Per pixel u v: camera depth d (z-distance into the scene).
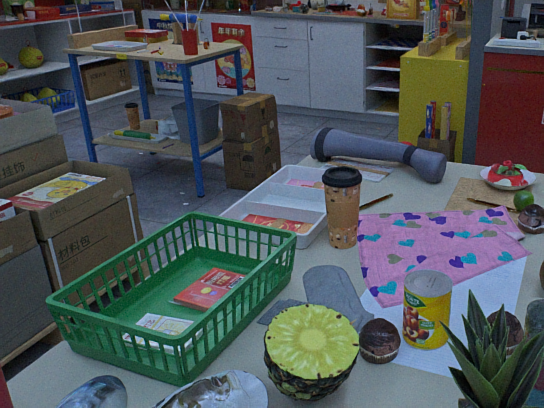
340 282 1.007
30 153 2.035
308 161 1.596
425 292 0.817
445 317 0.834
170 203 3.051
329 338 0.729
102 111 4.722
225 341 0.827
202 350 0.831
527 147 2.825
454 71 3.203
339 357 0.706
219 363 0.809
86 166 2.194
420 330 0.832
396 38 4.735
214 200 3.101
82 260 1.968
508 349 0.832
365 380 0.784
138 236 2.227
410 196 1.382
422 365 0.815
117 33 3.288
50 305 0.772
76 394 0.722
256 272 0.862
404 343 0.860
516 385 0.428
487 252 1.116
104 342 0.843
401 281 1.000
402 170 1.547
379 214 1.280
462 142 3.350
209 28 4.823
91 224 1.984
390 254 1.110
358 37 4.318
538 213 1.197
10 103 2.162
